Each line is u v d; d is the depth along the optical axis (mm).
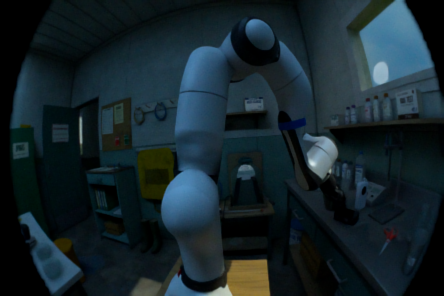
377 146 754
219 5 1774
